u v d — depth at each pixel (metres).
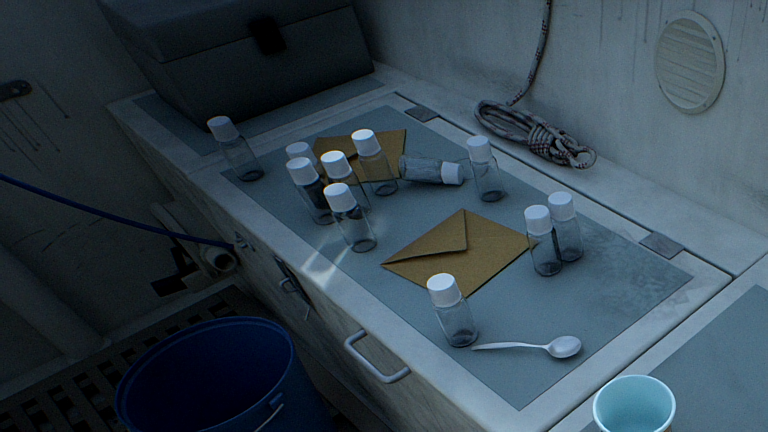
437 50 1.130
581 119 1.011
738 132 0.836
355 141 0.879
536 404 0.694
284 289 0.905
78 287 1.241
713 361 0.734
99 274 1.257
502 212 0.921
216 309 1.335
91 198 1.186
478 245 0.863
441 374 0.721
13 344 1.210
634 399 0.618
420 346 0.749
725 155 0.867
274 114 1.105
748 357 0.739
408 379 0.804
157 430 0.920
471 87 1.128
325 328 1.002
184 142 1.043
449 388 0.708
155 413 0.932
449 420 0.790
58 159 1.123
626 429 0.652
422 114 1.104
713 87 0.816
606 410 0.601
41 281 1.157
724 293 0.812
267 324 0.978
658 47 0.842
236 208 0.926
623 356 0.740
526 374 0.720
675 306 0.796
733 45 0.781
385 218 0.910
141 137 1.064
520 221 0.907
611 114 0.964
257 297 1.370
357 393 1.218
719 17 0.775
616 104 0.948
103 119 1.141
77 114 1.111
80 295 1.251
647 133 0.937
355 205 0.817
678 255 0.861
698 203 0.938
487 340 0.755
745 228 0.901
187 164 1.002
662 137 0.922
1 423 1.134
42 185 1.124
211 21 0.985
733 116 0.829
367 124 1.084
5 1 0.982
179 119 1.092
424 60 1.164
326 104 1.129
